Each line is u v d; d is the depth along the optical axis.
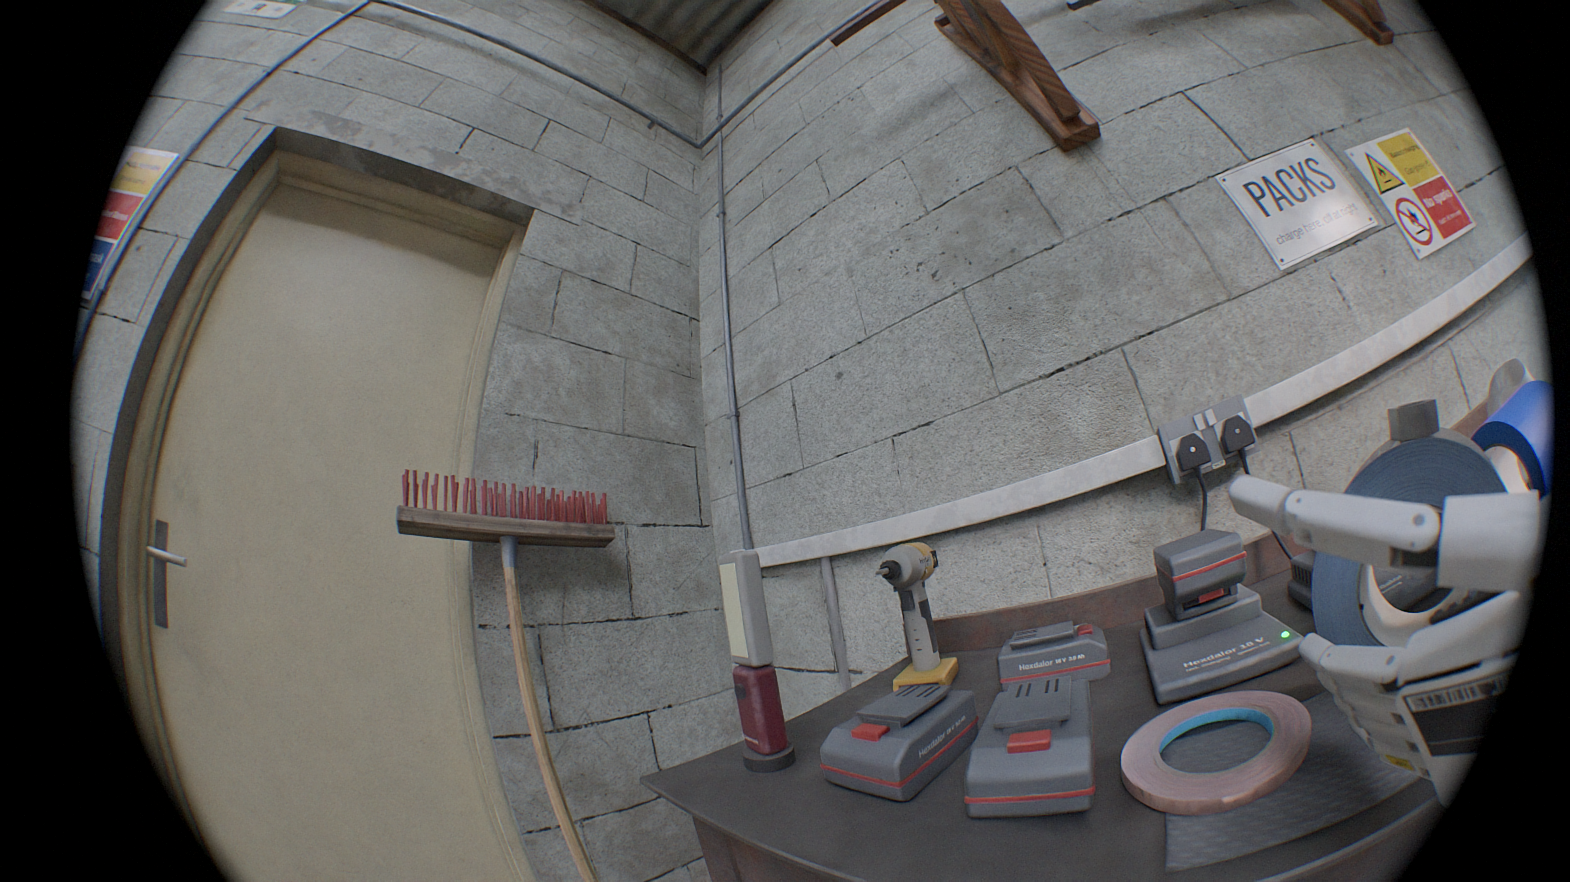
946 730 0.248
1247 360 0.391
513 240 0.925
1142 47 0.472
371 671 0.423
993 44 0.596
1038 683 0.238
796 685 0.828
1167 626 0.266
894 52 0.969
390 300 0.666
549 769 0.433
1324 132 0.214
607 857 0.495
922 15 0.918
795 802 0.221
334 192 0.492
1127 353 0.529
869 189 0.938
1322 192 0.254
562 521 0.721
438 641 0.576
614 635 0.776
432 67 0.623
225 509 0.227
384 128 0.521
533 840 0.415
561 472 0.817
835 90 1.114
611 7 1.466
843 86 1.092
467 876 0.315
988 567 0.627
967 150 0.766
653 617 0.868
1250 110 0.330
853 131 1.018
